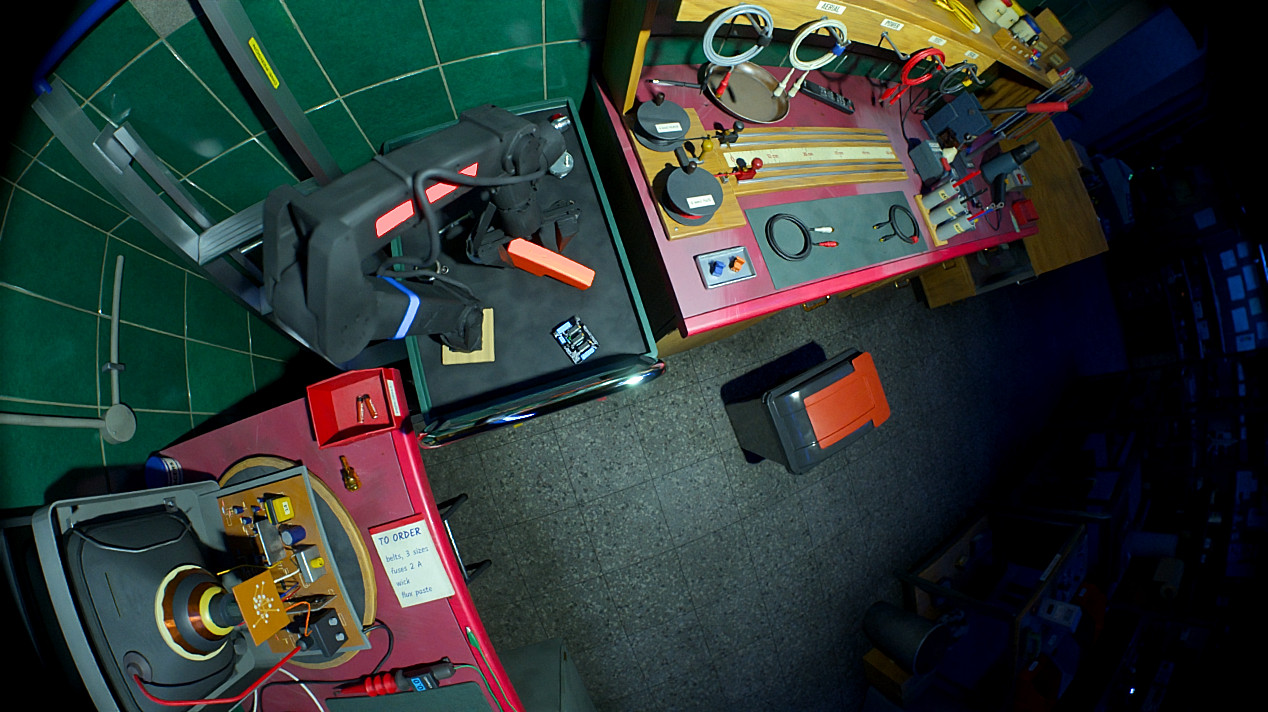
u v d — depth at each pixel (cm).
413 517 52.7
